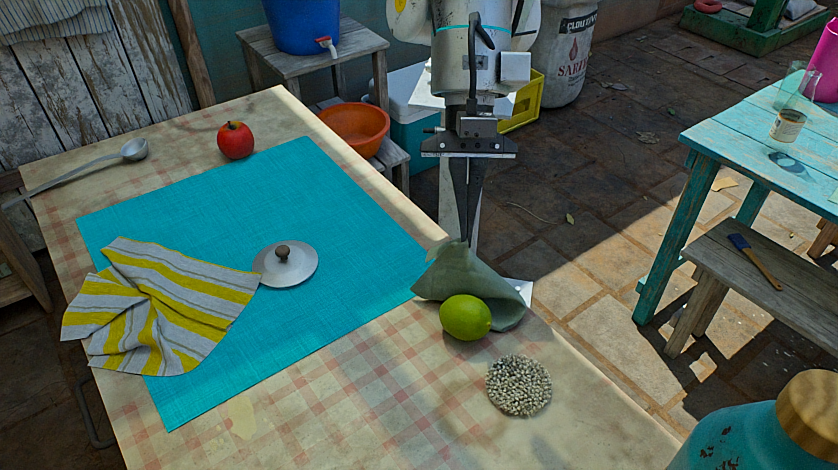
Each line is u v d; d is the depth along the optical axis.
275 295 0.803
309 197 0.964
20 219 1.952
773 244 1.548
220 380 0.702
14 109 1.755
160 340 0.712
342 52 1.863
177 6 1.829
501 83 0.656
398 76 2.372
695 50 3.387
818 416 0.330
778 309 1.380
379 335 0.756
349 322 0.770
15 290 1.808
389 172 2.299
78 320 0.766
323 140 1.093
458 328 0.715
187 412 0.670
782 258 1.509
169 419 0.664
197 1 1.935
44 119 1.821
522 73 0.651
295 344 0.743
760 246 1.542
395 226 0.913
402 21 0.731
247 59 2.014
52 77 1.768
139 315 0.771
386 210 0.943
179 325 0.762
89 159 1.040
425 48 2.659
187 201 0.953
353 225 0.914
